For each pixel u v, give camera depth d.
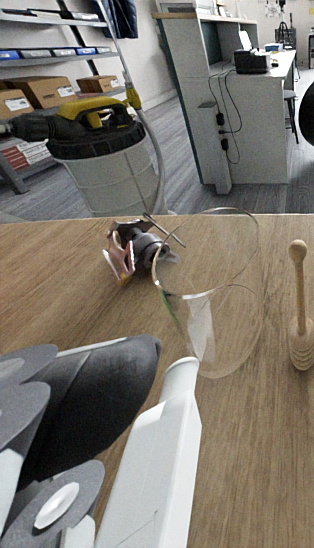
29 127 0.798
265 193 1.519
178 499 0.127
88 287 0.252
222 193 1.524
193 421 0.147
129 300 0.236
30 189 1.709
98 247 0.293
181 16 1.187
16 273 0.276
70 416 0.057
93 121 0.946
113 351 0.064
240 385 0.180
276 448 0.158
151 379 0.065
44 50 1.829
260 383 0.180
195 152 1.517
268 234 0.293
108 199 0.972
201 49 1.246
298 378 0.181
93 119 0.943
